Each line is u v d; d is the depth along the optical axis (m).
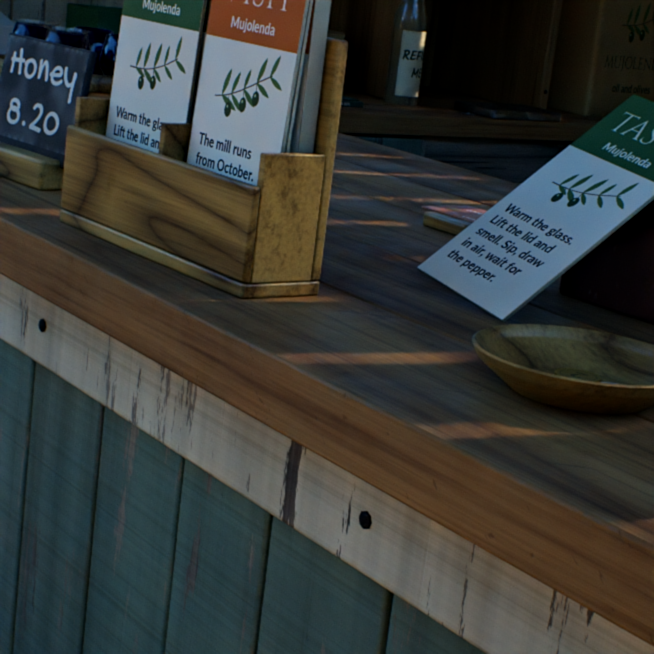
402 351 0.899
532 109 2.989
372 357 0.878
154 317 0.961
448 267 1.061
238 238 0.974
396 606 0.837
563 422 0.798
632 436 0.788
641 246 1.049
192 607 1.007
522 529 0.701
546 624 0.722
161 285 0.988
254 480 0.917
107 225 1.094
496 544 0.716
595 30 3.126
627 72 3.202
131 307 0.984
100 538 1.108
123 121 1.122
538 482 0.701
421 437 0.756
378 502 0.822
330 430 0.817
